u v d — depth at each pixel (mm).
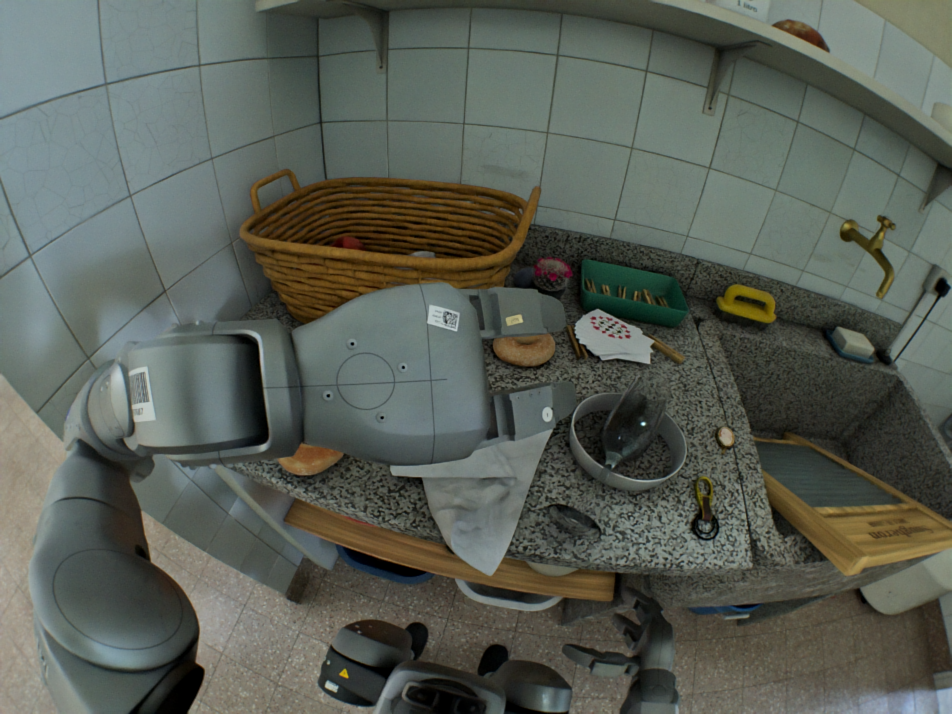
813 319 636
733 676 638
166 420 97
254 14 366
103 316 312
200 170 412
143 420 96
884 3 204
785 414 686
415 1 415
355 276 430
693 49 425
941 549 173
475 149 640
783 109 433
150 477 399
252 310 576
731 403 469
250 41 389
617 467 390
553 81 529
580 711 633
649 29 425
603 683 701
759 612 718
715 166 546
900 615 569
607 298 591
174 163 362
